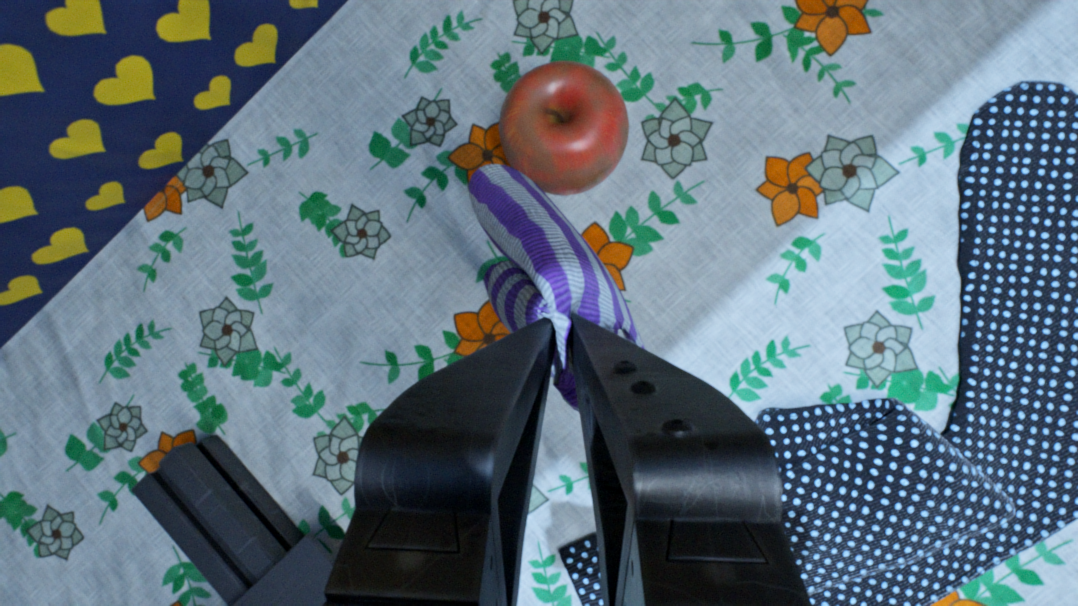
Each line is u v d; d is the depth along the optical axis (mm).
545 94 279
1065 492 306
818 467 297
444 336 346
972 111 322
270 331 357
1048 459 307
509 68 347
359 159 354
